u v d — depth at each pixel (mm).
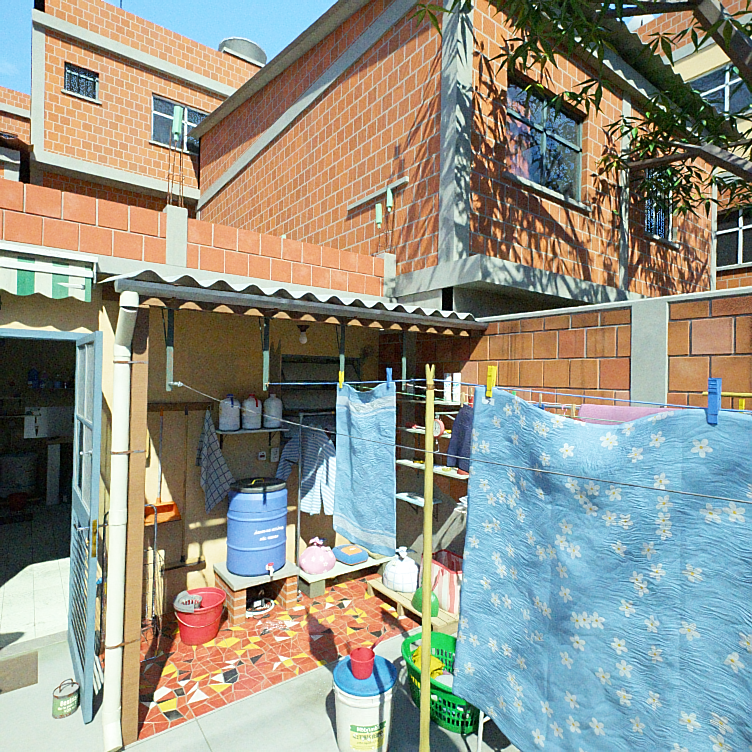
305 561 4039
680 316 2632
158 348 3626
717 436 974
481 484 1467
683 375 2615
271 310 2721
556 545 1249
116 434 2334
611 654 1134
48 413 7066
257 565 3586
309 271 4315
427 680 1647
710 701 982
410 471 4427
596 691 1167
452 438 2323
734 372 2427
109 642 2323
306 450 4092
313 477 4055
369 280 4722
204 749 2348
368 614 3687
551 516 1262
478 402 1478
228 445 3954
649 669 1070
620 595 1119
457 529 3932
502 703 1397
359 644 3273
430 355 4247
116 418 2335
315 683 2854
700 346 2550
